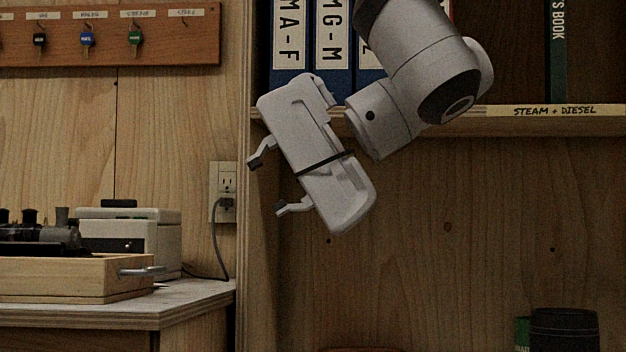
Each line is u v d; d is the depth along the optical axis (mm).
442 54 985
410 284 1589
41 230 1135
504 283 1568
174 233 1533
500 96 1593
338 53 1355
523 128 1448
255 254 1397
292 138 1096
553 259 1560
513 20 1600
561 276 1556
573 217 1561
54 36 1693
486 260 1575
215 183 1630
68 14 1692
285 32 1365
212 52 1649
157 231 1441
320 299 1609
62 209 1141
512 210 1575
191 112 1667
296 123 1100
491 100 1595
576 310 1370
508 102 1591
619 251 1546
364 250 1605
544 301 1556
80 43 1685
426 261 1589
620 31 1574
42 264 1045
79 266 1039
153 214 1447
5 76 1722
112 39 1677
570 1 1589
